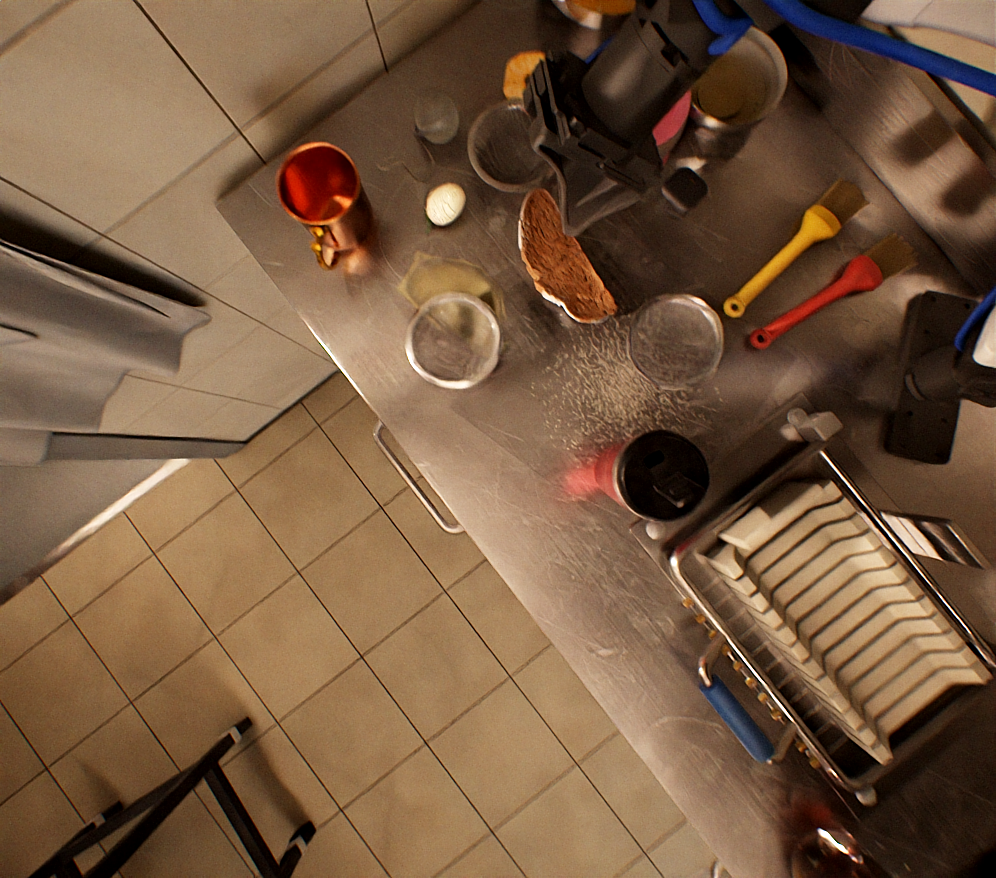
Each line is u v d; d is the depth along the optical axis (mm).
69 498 1504
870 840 586
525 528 611
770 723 594
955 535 530
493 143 620
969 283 615
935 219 598
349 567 1477
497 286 626
